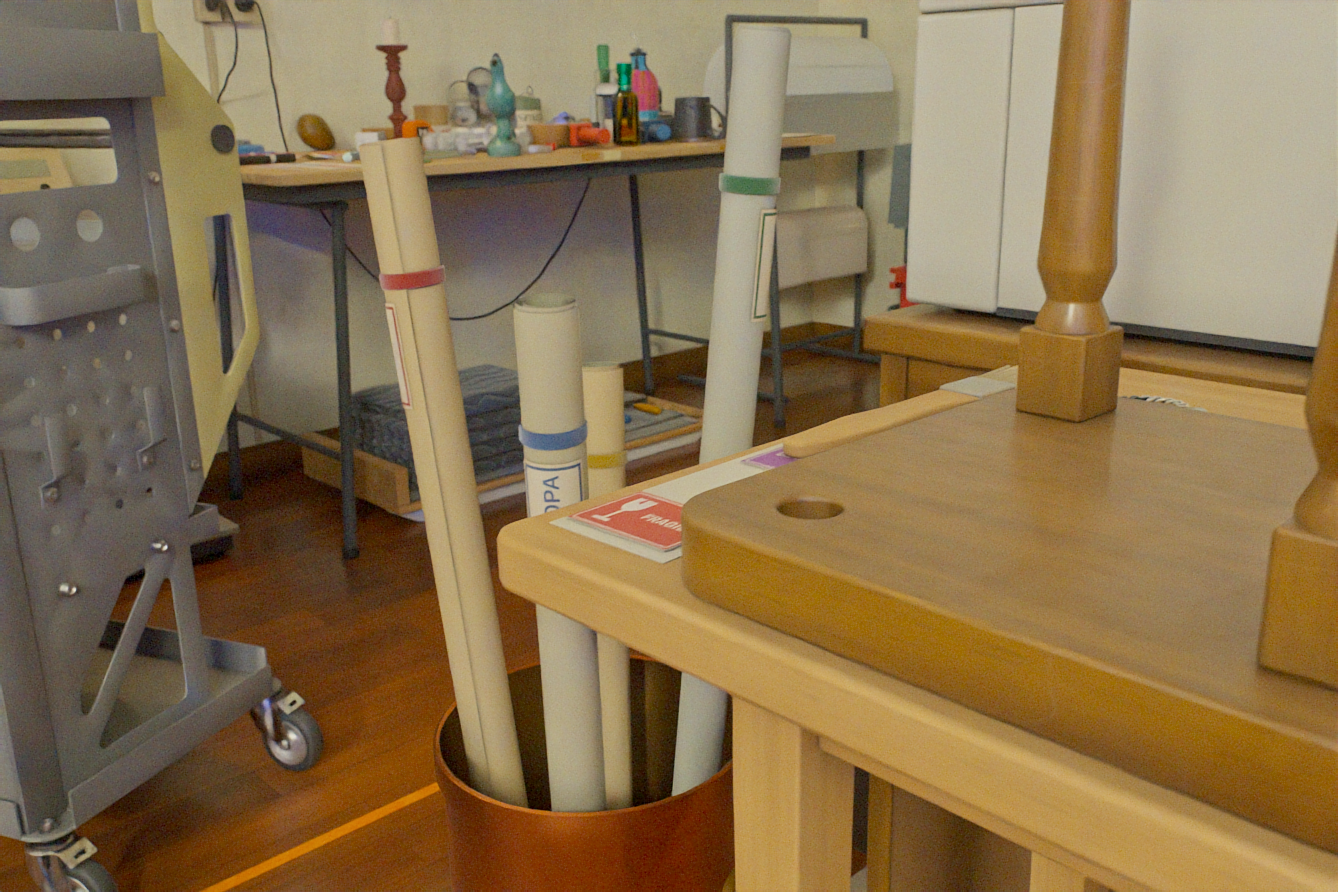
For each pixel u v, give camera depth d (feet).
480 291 10.842
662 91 11.845
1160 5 2.607
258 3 8.642
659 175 12.029
